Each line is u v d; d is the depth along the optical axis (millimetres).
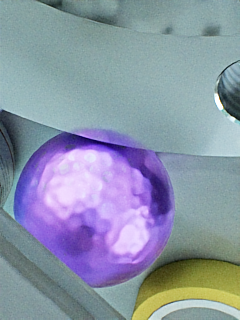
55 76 216
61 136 234
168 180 236
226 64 203
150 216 225
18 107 225
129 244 224
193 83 209
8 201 279
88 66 212
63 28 207
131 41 205
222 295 266
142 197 224
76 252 223
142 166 228
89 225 220
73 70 214
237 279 270
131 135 222
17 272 82
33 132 259
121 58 209
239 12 193
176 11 196
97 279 230
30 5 205
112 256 224
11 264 83
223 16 194
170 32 199
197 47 202
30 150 263
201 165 252
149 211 225
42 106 223
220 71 205
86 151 226
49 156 229
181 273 273
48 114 224
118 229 221
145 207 224
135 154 229
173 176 257
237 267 273
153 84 211
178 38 202
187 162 254
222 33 197
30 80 218
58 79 216
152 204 226
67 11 202
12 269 82
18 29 210
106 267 226
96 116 221
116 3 198
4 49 214
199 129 217
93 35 206
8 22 209
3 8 207
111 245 222
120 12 199
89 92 217
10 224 95
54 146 231
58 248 224
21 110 225
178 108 214
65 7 201
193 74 207
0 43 213
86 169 223
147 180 227
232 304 268
